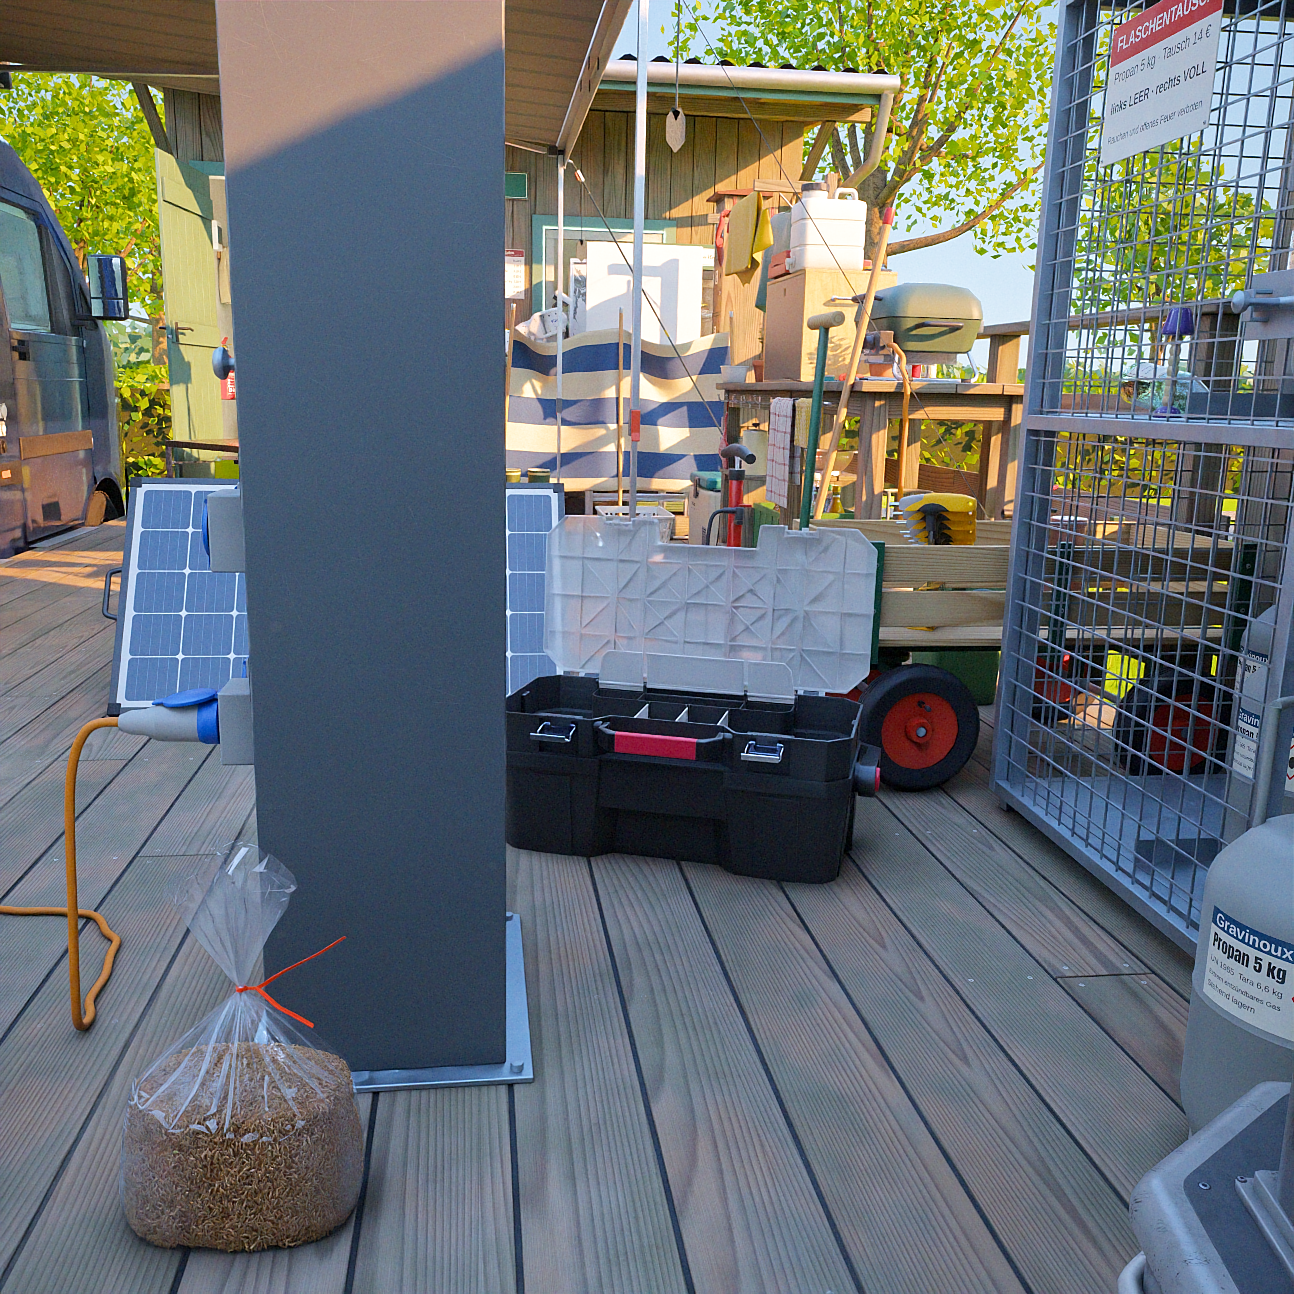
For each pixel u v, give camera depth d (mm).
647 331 6438
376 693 1291
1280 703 1173
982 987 1633
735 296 6492
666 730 1983
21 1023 1488
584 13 3706
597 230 7806
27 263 5887
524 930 1769
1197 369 2639
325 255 1191
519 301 7849
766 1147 1275
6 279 5612
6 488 5353
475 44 1169
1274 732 1177
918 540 2556
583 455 6349
